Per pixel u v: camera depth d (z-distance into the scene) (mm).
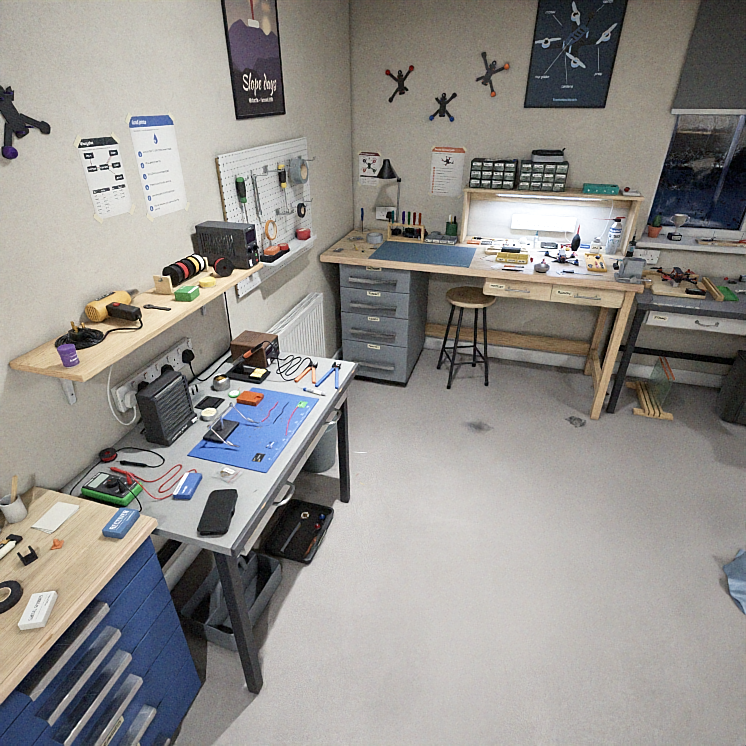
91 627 1047
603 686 1666
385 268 2894
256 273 2252
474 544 2185
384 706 1616
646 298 2693
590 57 2643
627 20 2528
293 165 2351
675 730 1552
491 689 1660
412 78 2950
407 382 3373
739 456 2692
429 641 1804
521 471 2596
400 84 2980
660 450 2740
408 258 2877
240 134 2003
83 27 1262
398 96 3021
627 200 2914
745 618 1876
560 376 3441
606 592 1975
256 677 1608
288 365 2025
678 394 3234
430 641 1804
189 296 1522
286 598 1959
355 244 3144
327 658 1752
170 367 1720
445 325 3645
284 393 1833
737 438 2829
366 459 2686
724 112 2572
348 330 3186
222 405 1773
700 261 2971
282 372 1972
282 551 2132
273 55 2144
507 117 2902
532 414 3046
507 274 2666
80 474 1460
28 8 1123
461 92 2909
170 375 1589
